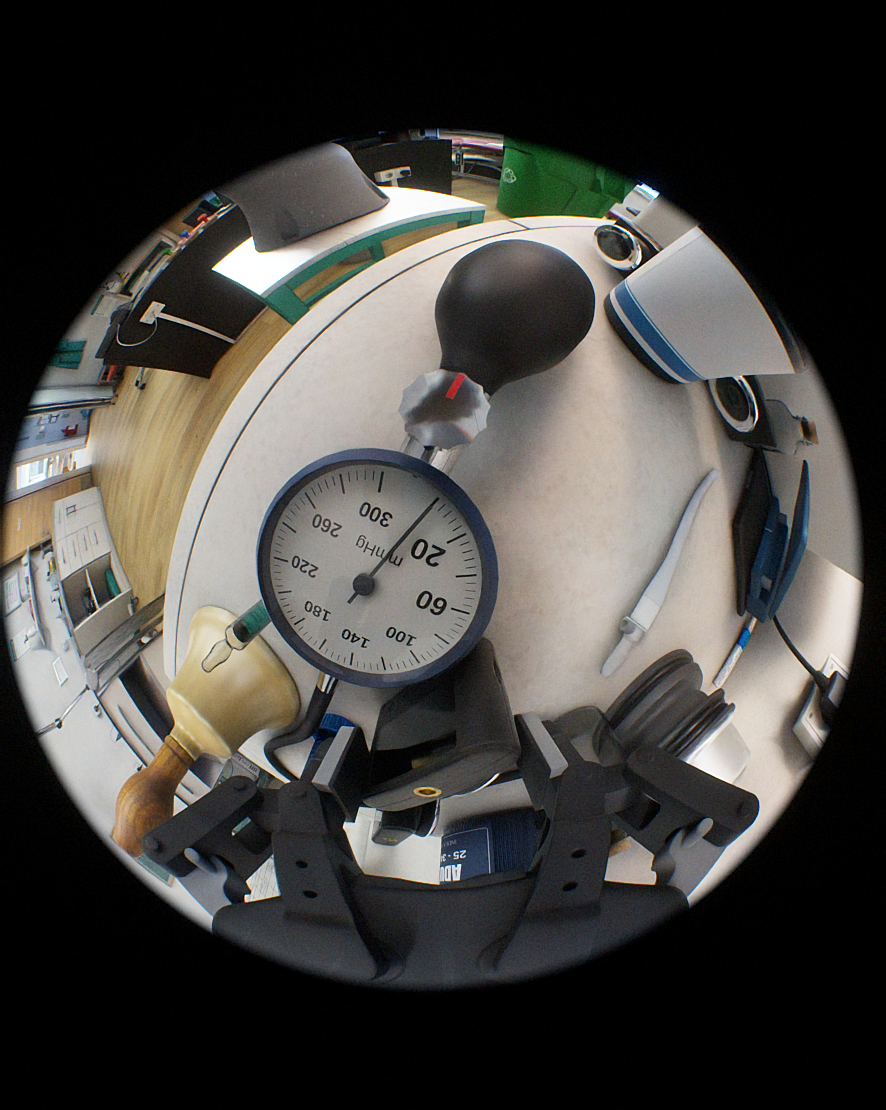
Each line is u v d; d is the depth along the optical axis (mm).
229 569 101
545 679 111
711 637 107
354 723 122
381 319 71
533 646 106
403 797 62
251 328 600
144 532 870
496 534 94
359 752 79
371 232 103
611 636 105
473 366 51
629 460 83
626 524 91
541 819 135
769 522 56
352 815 53
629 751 91
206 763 432
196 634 96
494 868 89
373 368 78
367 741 127
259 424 83
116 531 875
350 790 60
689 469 80
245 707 90
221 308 345
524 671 110
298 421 84
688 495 84
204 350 484
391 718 97
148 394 602
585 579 97
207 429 737
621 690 115
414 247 55
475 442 85
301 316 233
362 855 232
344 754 67
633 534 91
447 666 74
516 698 114
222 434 85
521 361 50
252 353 649
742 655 117
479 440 85
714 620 103
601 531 92
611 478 86
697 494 79
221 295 271
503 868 86
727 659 113
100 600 730
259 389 80
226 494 91
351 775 65
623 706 109
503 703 68
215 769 407
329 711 121
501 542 95
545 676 110
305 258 111
